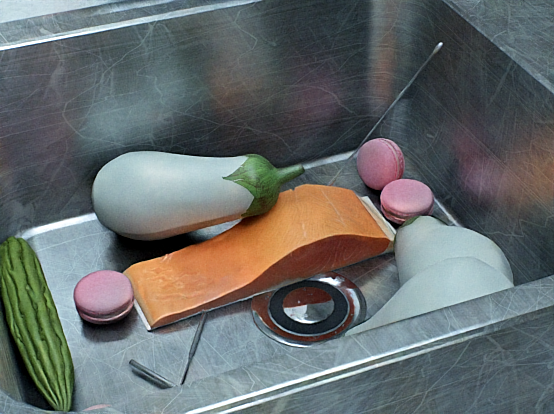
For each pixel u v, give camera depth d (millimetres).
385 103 912
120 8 808
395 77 895
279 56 858
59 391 686
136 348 743
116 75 811
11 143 808
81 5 820
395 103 908
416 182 863
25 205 842
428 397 523
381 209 862
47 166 832
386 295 784
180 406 474
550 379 554
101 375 722
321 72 882
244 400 477
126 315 767
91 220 867
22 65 777
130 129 842
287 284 794
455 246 668
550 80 707
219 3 814
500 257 669
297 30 851
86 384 716
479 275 585
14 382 635
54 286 800
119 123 835
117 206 798
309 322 758
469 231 688
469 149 821
